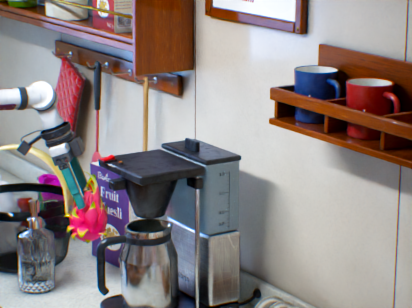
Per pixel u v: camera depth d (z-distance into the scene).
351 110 1.949
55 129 2.503
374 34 2.064
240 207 2.501
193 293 2.412
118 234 2.684
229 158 2.314
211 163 2.292
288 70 2.292
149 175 2.222
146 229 2.393
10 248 2.819
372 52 2.075
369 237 2.149
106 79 2.945
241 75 2.433
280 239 2.391
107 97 2.953
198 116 2.597
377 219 2.123
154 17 2.500
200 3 2.530
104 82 2.957
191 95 2.610
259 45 2.364
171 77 2.646
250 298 2.452
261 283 2.443
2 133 3.570
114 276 2.649
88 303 2.486
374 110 1.966
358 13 2.093
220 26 2.476
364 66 2.076
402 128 1.848
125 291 2.347
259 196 2.435
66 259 2.760
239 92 2.447
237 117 2.466
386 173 2.085
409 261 2.063
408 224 2.053
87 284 2.598
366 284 2.174
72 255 2.788
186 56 2.565
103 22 2.716
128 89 2.854
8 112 3.509
